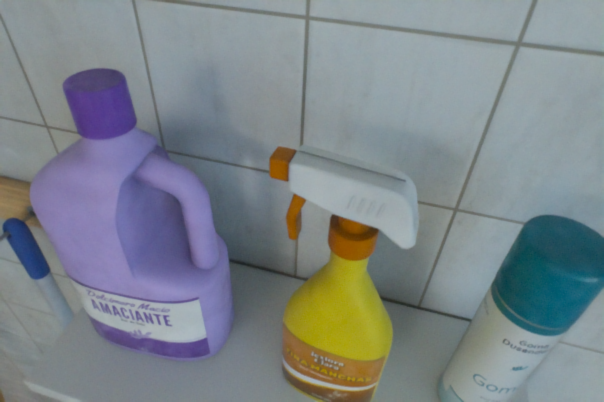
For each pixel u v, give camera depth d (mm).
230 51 337
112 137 274
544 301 253
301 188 247
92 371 397
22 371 1061
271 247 474
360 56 309
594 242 252
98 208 285
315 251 457
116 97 263
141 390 385
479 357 317
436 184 360
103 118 264
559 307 251
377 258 437
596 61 268
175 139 413
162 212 352
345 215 248
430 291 445
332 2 291
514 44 275
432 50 292
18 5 367
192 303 344
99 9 347
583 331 418
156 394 383
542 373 478
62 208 291
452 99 309
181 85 371
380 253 431
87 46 374
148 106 397
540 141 310
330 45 310
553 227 262
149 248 338
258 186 421
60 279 677
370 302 296
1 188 525
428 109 320
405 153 349
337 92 332
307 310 313
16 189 518
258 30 319
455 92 306
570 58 271
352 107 337
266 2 304
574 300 245
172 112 393
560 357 452
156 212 341
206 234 327
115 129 272
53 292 583
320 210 417
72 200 288
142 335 380
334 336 310
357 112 338
